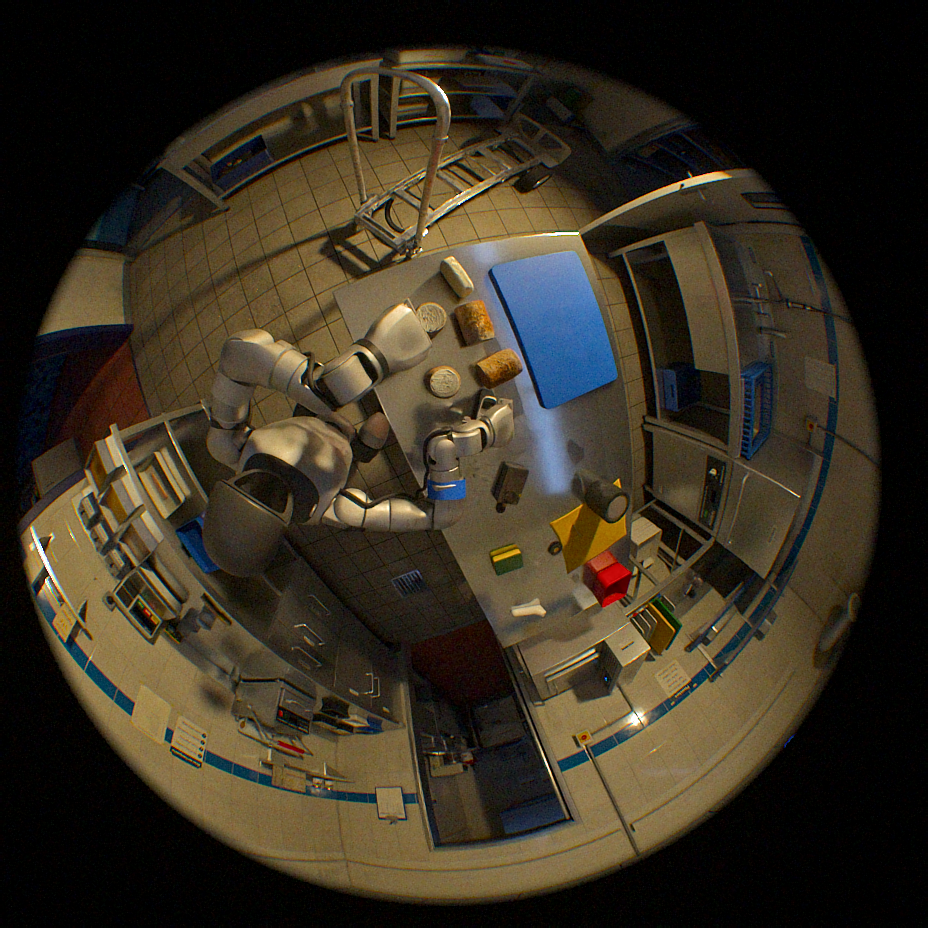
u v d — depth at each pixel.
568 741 1.014
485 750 2.530
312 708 1.035
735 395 0.834
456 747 2.094
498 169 0.930
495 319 0.572
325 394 0.283
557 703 1.308
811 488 0.549
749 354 0.834
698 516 1.405
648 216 0.706
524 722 2.527
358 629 1.778
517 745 2.380
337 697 1.118
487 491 0.743
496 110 0.506
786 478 0.614
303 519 0.435
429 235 1.117
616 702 1.111
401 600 2.042
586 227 1.017
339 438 0.604
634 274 1.152
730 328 0.680
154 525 0.581
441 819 1.280
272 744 0.854
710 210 0.366
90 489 0.425
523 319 0.567
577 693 1.312
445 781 2.076
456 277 0.465
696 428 1.391
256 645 0.866
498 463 0.716
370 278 0.489
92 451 0.358
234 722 0.748
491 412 0.513
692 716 0.674
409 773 1.067
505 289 0.532
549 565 0.908
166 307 0.863
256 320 1.123
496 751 2.639
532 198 1.051
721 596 1.249
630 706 1.023
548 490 0.779
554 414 0.689
